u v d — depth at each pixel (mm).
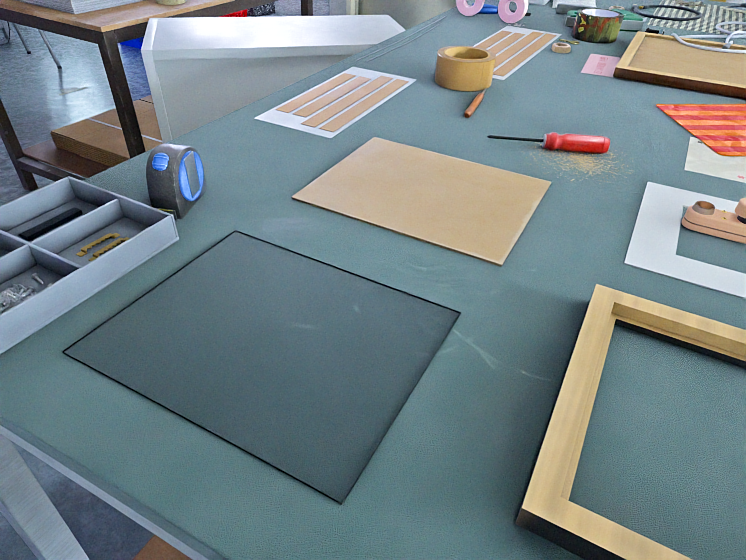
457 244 544
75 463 342
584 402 367
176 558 956
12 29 4162
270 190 624
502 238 556
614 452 360
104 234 533
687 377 416
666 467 353
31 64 3546
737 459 360
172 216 518
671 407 392
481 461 350
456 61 894
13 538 1142
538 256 538
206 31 1528
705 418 386
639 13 1437
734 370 424
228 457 346
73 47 3881
